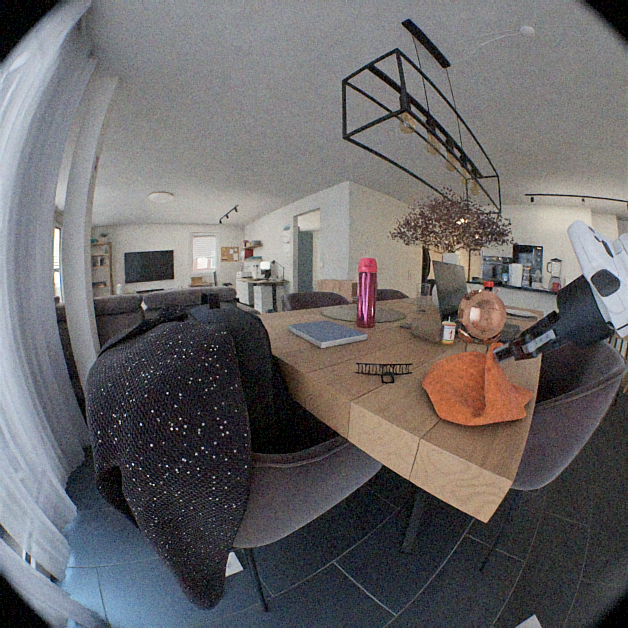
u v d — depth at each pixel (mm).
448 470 213
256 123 1745
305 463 346
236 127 1767
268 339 415
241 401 282
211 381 274
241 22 582
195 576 213
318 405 404
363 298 758
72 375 1051
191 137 1784
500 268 3640
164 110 1234
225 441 236
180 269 5987
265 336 406
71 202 765
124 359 258
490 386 253
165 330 309
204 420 235
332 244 3861
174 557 188
